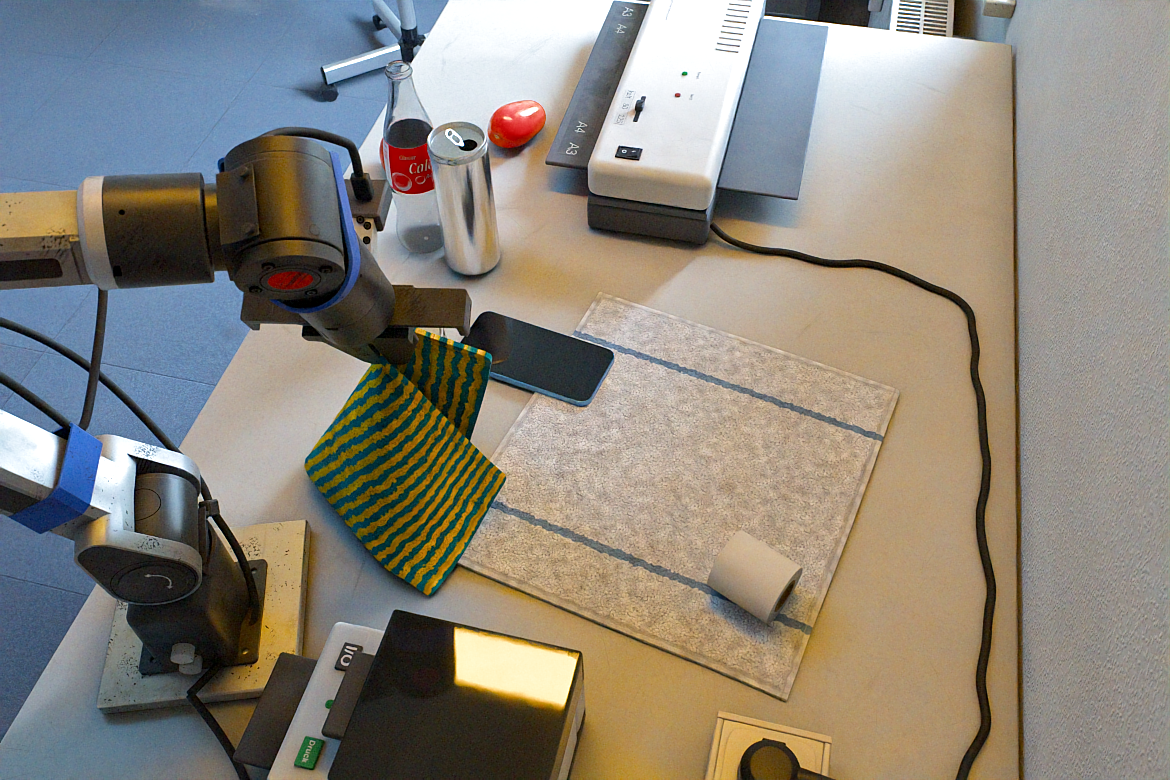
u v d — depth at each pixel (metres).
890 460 0.921
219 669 0.789
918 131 1.211
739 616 0.825
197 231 0.519
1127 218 0.753
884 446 0.931
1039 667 0.766
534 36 1.349
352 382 0.990
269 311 0.683
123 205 0.511
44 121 2.739
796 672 0.795
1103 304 0.772
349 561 0.869
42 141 2.686
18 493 0.632
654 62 1.150
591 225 1.106
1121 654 0.616
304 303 0.589
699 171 1.032
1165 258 0.663
